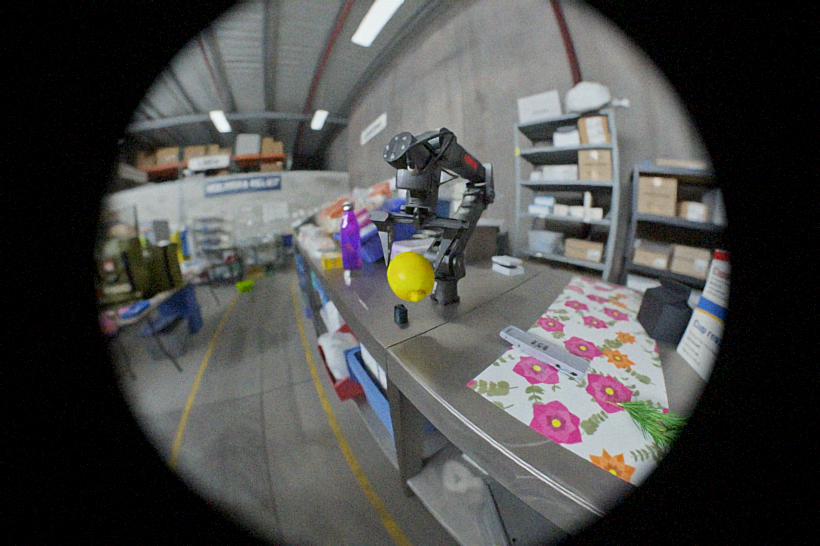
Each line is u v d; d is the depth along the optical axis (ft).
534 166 5.950
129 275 2.202
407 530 1.283
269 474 1.762
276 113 16.538
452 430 0.590
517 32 4.745
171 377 2.816
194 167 8.971
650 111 2.510
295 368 4.671
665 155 2.632
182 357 3.698
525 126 4.714
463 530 0.844
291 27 6.652
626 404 0.367
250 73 9.845
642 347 0.638
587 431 0.367
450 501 1.173
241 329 6.089
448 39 7.742
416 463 1.426
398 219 1.094
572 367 0.620
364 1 5.829
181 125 11.946
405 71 11.721
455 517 0.990
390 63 12.949
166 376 2.754
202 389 2.961
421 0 5.942
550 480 0.268
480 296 1.592
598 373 0.592
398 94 13.065
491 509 0.585
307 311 8.074
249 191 17.398
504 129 7.350
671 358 0.476
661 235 3.320
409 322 1.217
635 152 3.435
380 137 16.440
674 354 0.488
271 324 6.795
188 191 12.757
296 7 5.127
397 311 1.182
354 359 2.296
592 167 3.373
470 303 1.468
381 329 1.134
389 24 8.126
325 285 2.129
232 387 3.406
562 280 1.901
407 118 12.787
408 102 12.301
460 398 0.633
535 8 3.493
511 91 6.374
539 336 0.964
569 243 4.619
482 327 1.128
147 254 2.956
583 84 2.705
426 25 8.272
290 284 11.604
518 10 4.059
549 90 5.064
